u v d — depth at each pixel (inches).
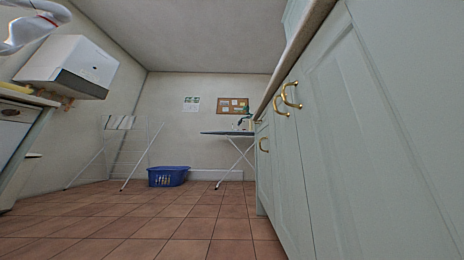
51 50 42.43
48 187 46.32
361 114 6.46
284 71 15.73
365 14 6.29
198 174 69.11
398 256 4.79
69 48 42.88
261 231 26.19
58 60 40.89
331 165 8.62
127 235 24.35
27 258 18.99
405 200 4.75
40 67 39.75
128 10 53.57
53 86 41.67
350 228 6.95
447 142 3.73
